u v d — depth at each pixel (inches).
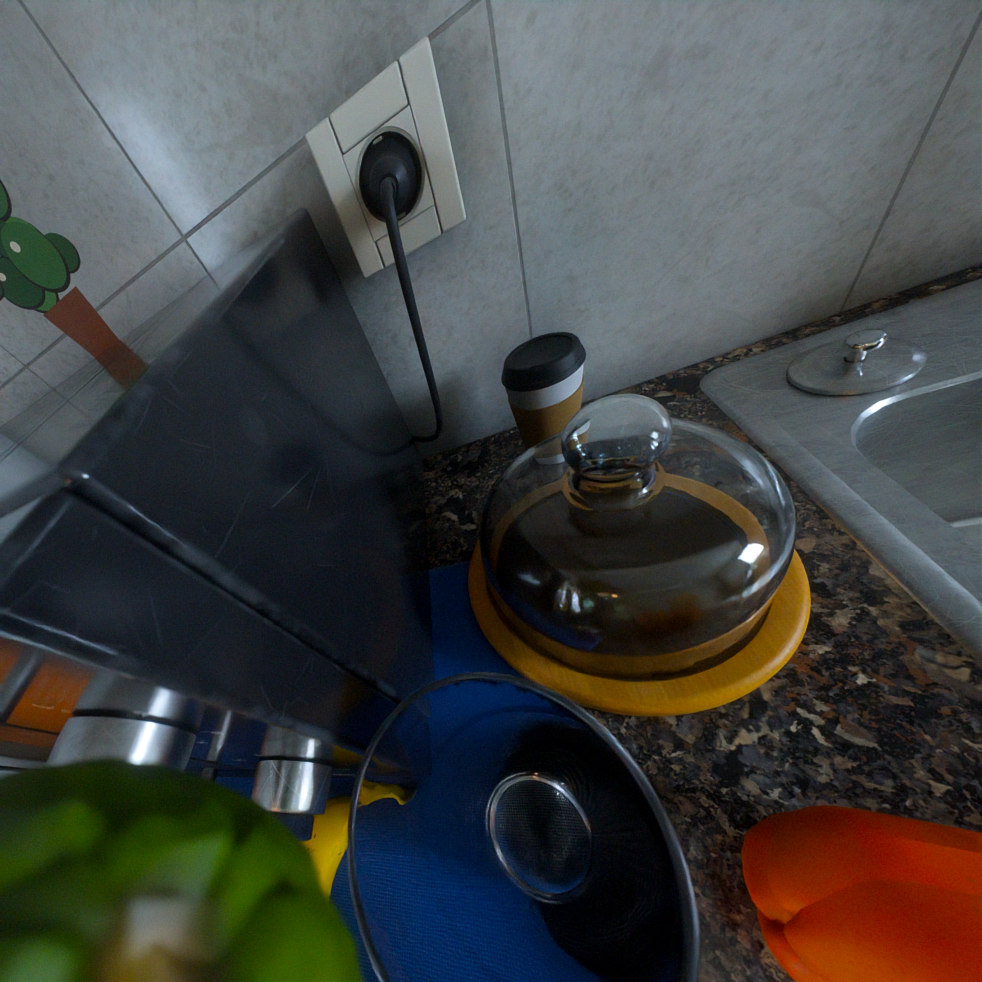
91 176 10.44
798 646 7.91
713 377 12.82
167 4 8.15
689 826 7.10
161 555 3.47
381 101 7.95
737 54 8.34
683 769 7.60
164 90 9.13
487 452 16.09
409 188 8.94
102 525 3.03
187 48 8.61
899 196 10.04
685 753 7.72
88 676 3.07
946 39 8.07
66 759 3.99
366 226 9.64
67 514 2.81
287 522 5.45
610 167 9.85
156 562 3.40
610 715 8.68
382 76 7.68
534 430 12.82
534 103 9.04
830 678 7.41
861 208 10.27
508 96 8.97
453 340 13.55
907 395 9.83
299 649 5.05
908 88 8.61
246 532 4.57
